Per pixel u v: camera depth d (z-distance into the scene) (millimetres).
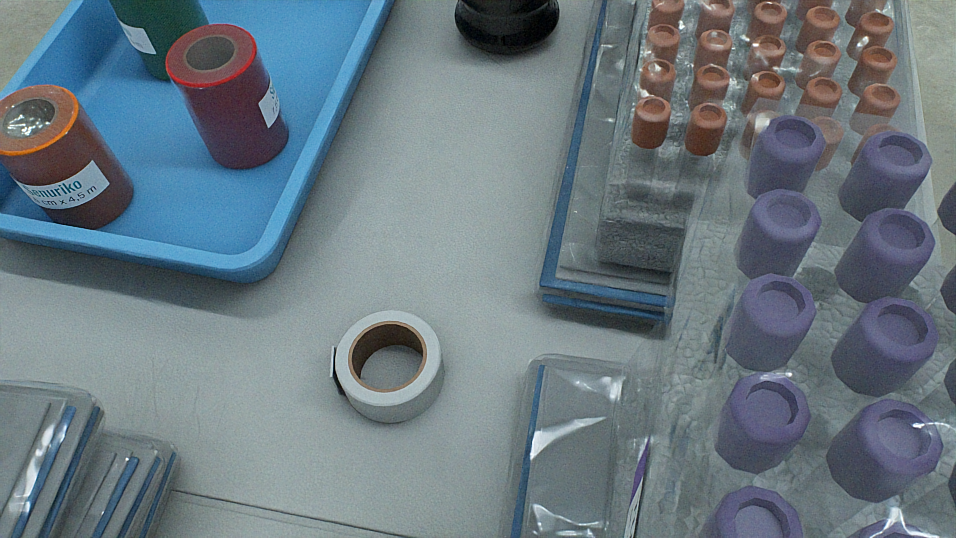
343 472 396
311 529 381
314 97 535
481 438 402
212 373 430
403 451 400
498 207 481
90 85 550
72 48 536
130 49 572
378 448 402
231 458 403
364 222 480
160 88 548
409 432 405
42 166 430
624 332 430
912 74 524
